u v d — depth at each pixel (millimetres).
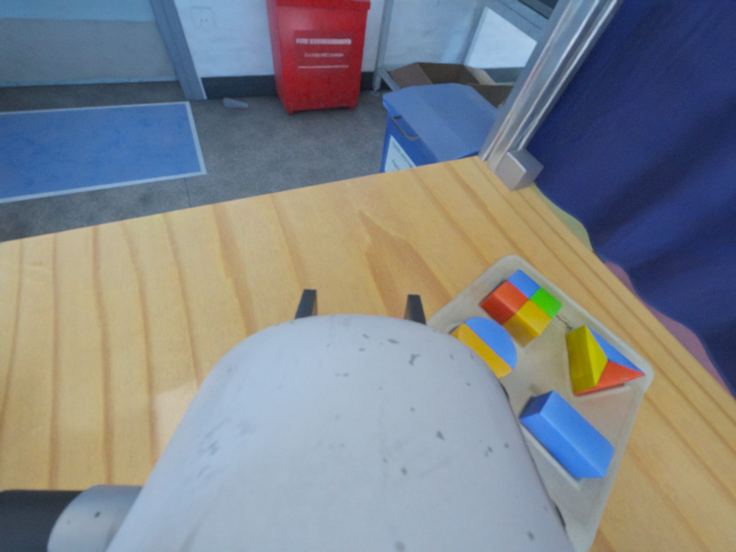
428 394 50
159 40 1508
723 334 301
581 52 307
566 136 374
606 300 329
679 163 287
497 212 379
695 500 232
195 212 299
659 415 265
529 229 371
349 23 1434
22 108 1366
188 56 1454
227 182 1333
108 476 182
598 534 209
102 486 53
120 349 221
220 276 266
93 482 179
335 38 1461
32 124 1318
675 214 297
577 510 197
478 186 401
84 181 1200
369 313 271
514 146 392
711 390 289
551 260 348
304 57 1471
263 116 1641
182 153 1378
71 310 230
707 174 266
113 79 1556
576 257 358
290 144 1550
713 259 277
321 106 1714
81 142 1310
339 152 1583
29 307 226
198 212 300
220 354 231
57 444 186
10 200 1100
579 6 278
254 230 300
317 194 342
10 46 1320
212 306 250
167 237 279
